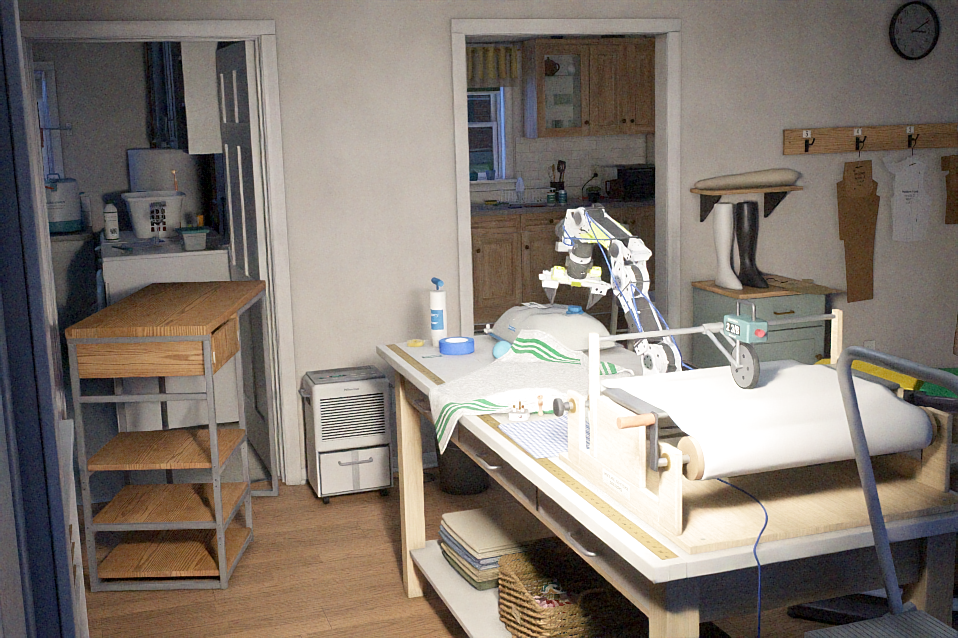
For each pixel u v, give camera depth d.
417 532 4.010
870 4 5.887
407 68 5.171
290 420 5.246
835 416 2.238
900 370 1.785
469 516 3.888
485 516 3.883
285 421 5.244
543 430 2.863
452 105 5.265
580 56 9.135
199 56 5.936
